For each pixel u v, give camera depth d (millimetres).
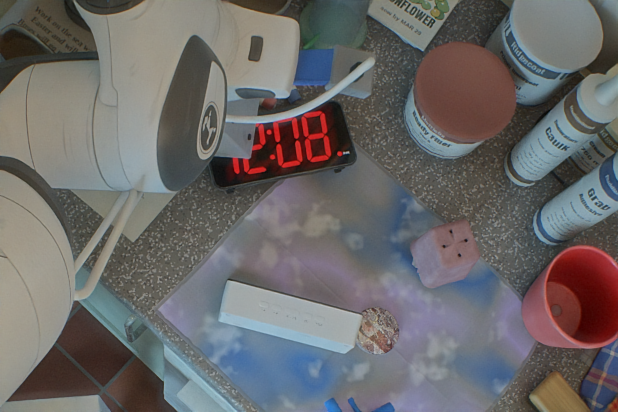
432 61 944
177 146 608
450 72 944
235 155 839
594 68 1035
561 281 997
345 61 710
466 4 1052
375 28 1036
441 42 1041
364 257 992
